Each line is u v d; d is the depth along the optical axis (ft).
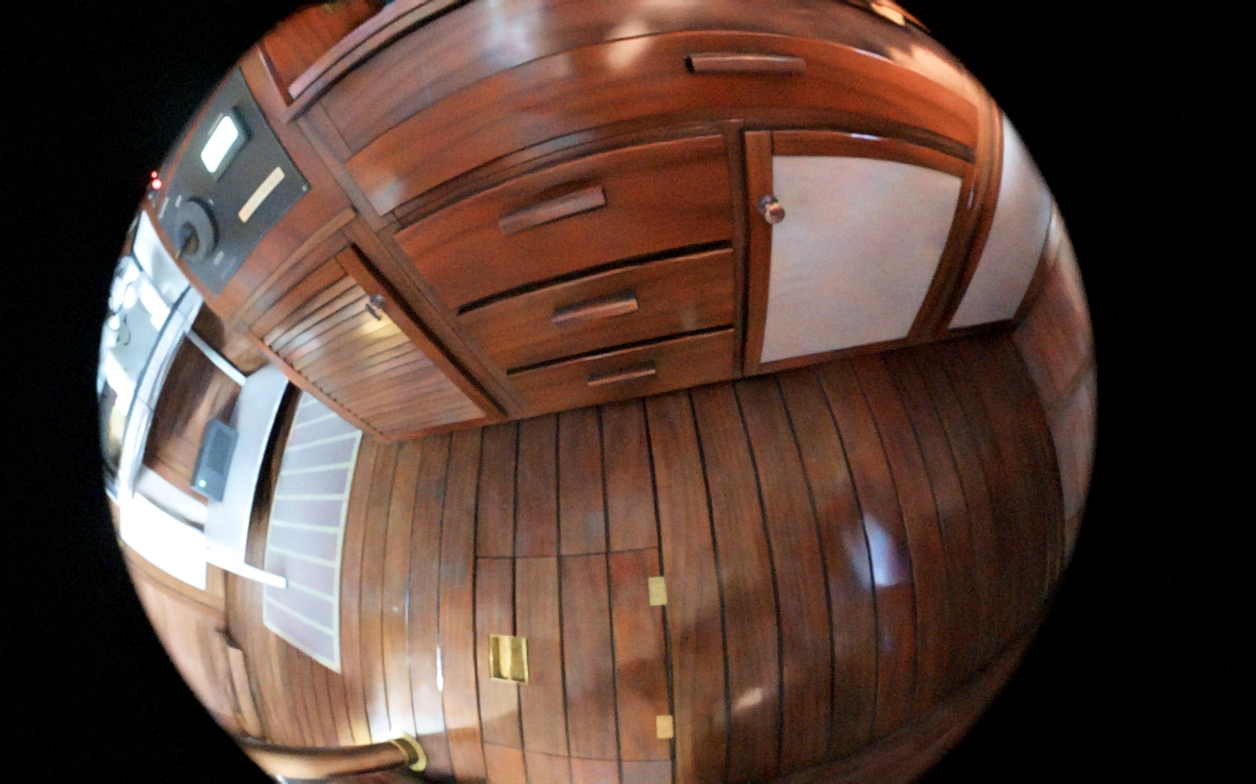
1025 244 0.832
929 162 0.801
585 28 0.662
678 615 1.953
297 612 2.569
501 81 0.780
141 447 1.677
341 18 0.518
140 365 1.753
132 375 0.937
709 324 1.875
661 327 1.889
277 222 1.050
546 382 2.273
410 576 2.548
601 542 2.343
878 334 1.943
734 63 0.656
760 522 2.107
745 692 1.544
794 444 2.291
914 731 0.674
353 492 3.197
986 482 1.511
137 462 1.502
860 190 1.086
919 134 0.736
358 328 1.739
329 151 0.868
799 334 1.969
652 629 1.949
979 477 1.559
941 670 0.966
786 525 2.040
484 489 2.797
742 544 2.073
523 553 2.441
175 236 0.641
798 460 2.226
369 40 0.470
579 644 2.003
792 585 1.829
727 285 1.633
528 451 2.867
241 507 2.683
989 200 0.775
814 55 0.589
